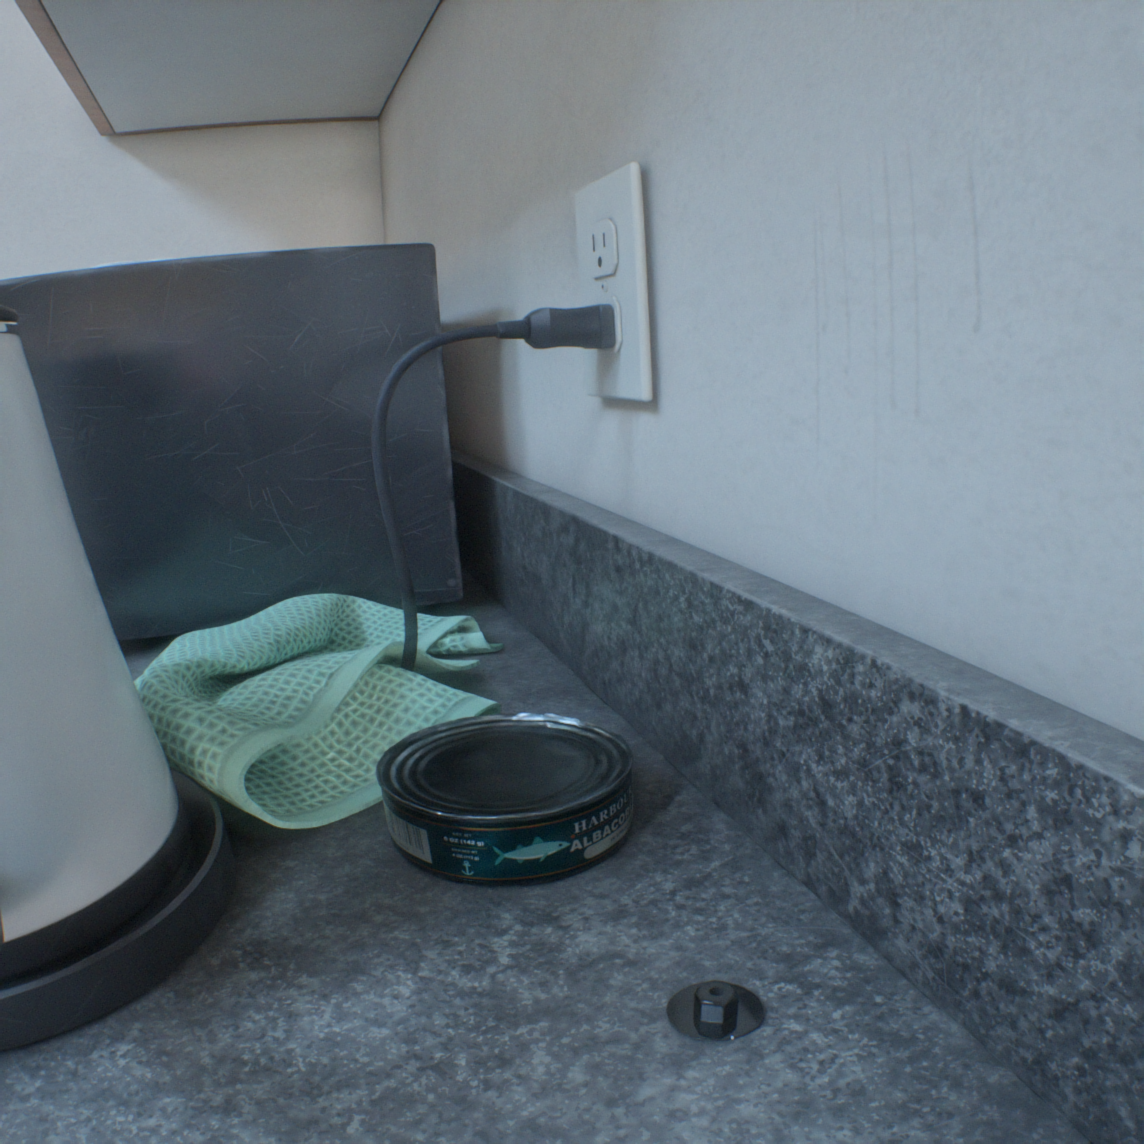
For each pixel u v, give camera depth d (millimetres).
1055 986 167
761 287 278
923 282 207
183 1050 200
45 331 450
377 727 372
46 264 900
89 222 900
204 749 300
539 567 503
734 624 292
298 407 510
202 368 486
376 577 557
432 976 236
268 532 527
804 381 267
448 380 766
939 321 205
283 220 972
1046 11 143
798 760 266
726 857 294
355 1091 190
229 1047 203
